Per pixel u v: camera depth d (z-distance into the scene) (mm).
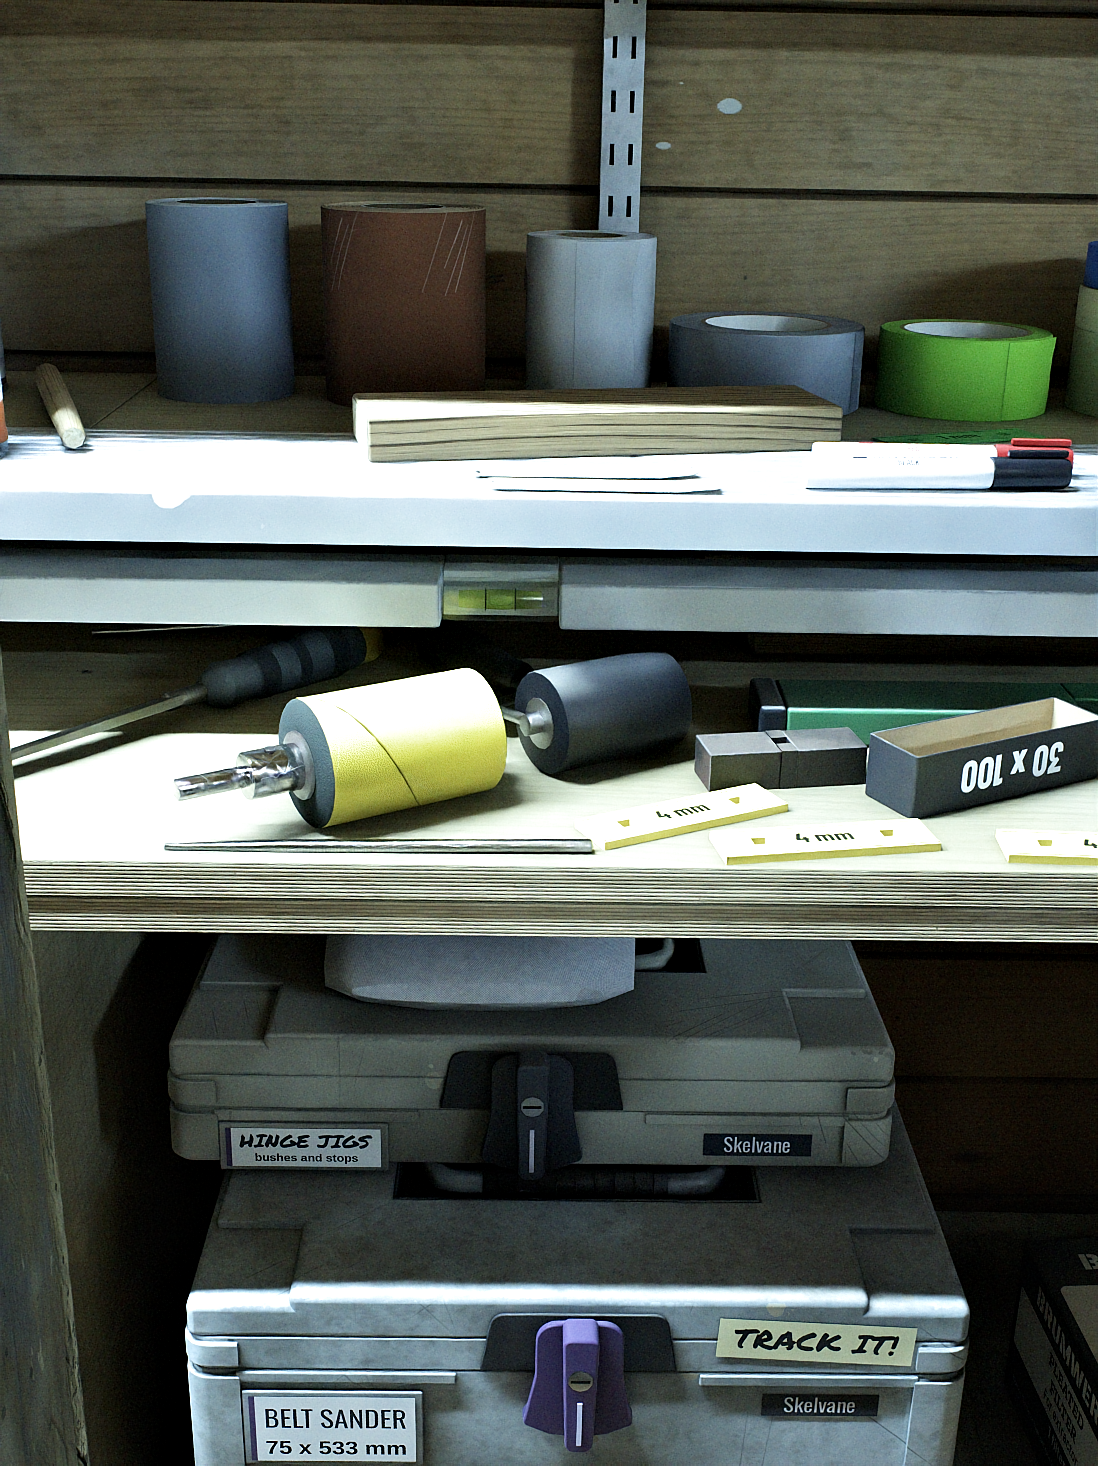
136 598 830
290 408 1007
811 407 903
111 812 772
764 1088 908
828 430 908
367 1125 910
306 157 1092
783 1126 916
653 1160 922
